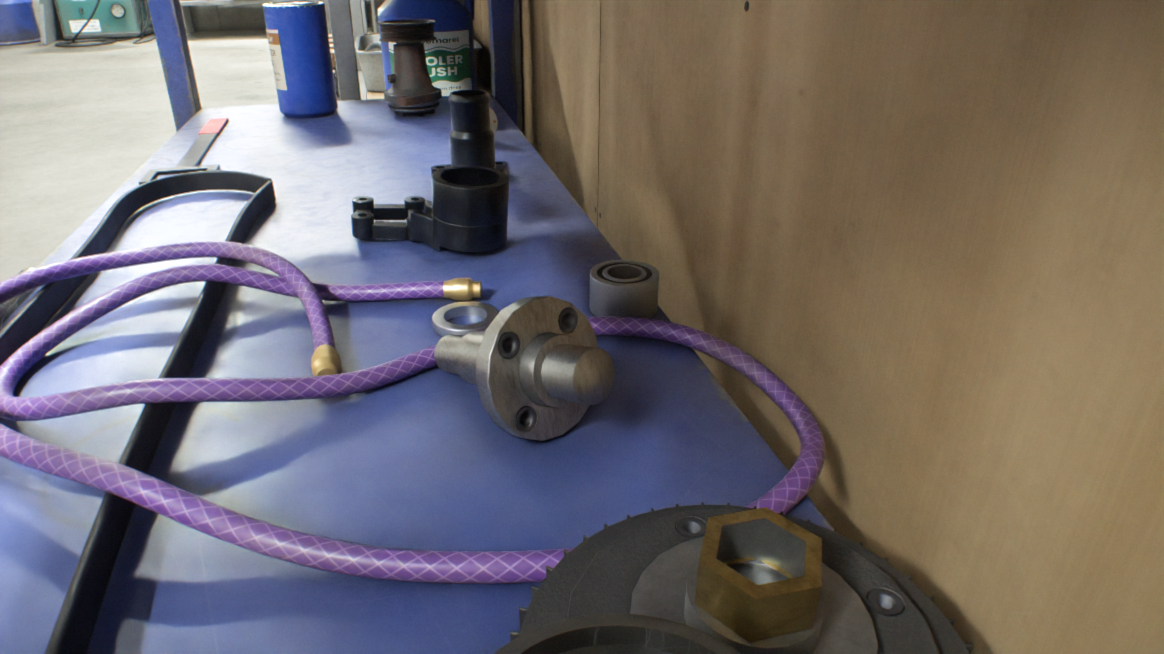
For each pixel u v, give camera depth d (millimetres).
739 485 388
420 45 1184
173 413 446
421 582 329
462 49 1526
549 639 176
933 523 404
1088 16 281
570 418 427
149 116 2216
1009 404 342
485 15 1932
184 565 336
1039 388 324
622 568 274
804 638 224
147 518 364
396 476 394
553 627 179
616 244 958
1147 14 258
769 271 560
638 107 815
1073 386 307
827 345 491
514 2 1417
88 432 428
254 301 587
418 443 420
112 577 329
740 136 583
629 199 884
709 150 643
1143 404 276
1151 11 257
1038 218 315
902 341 414
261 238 713
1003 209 333
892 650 242
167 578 329
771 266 556
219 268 556
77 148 1868
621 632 181
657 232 799
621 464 404
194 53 3535
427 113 1239
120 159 1767
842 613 248
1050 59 300
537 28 1300
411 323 553
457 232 652
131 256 590
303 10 1134
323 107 1207
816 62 468
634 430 432
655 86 756
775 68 518
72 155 1805
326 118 1206
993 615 365
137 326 548
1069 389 309
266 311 571
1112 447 291
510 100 1379
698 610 234
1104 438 294
